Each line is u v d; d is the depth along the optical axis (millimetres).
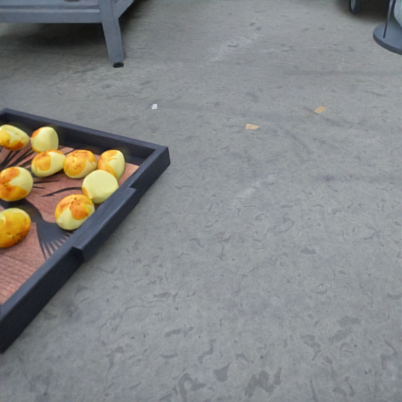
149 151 743
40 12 1090
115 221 588
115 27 1128
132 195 622
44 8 1122
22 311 462
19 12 1086
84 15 1103
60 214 580
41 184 689
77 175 692
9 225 539
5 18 1091
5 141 741
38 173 680
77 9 1123
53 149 753
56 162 688
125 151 768
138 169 677
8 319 443
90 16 1106
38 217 616
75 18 1106
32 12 1088
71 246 527
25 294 462
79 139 802
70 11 1102
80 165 690
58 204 599
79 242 532
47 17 1099
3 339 442
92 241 542
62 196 662
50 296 504
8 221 540
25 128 850
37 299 482
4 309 445
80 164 690
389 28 1556
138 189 667
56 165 687
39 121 819
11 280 517
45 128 747
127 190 628
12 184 624
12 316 448
